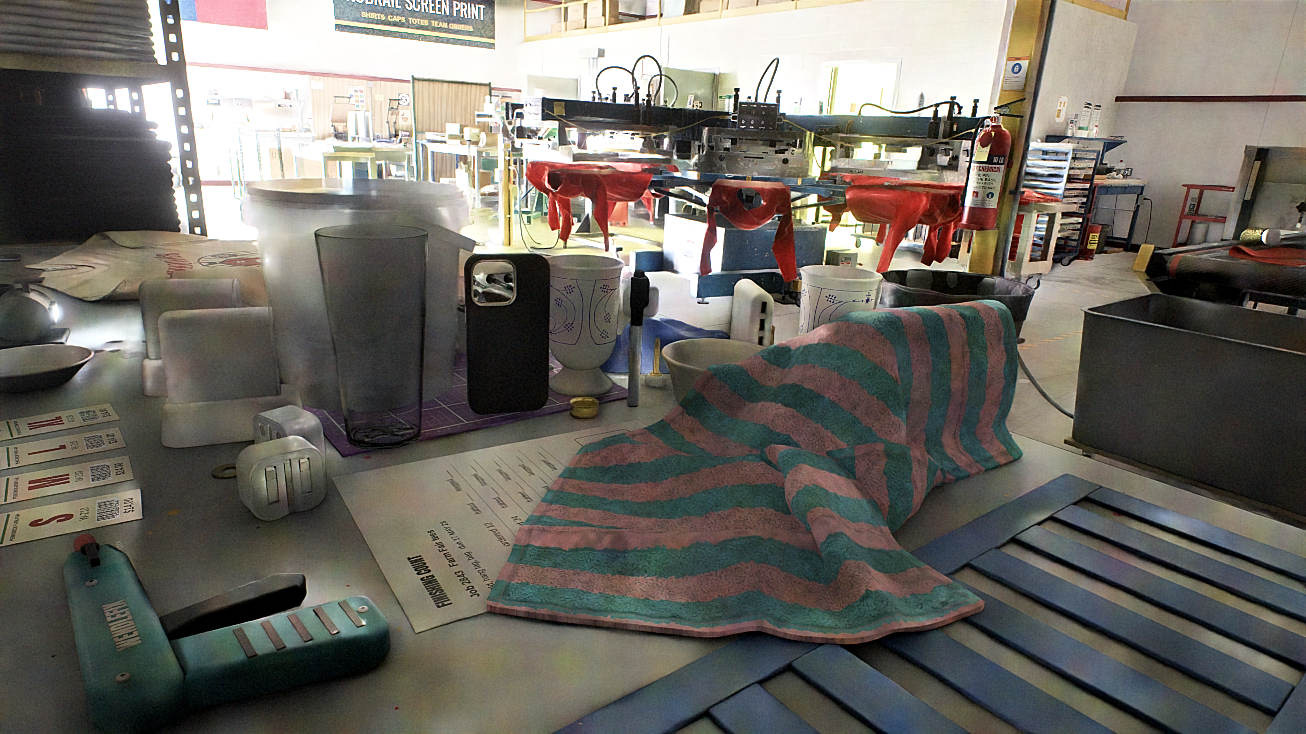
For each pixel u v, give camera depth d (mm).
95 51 1619
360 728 342
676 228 6071
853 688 377
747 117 4000
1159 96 9173
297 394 657
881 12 8632
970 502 591
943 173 4371
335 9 12683
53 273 1220
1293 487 2295
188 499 537
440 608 429
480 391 700
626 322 1096
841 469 544
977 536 531
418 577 457
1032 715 365
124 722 326
